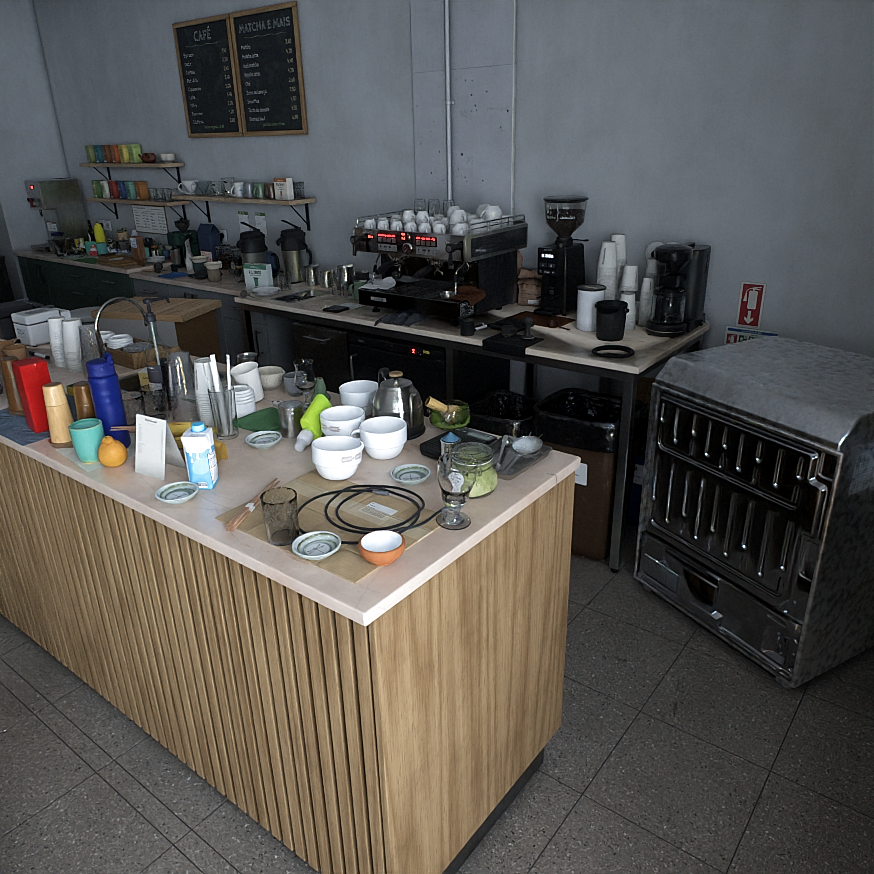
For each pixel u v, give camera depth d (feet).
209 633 5.672
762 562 7.859
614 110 10.572
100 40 17.602
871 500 7.234
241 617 5.264
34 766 7.251
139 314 13.265
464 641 5.189
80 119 19.234
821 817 6.480
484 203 12.366
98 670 7.566
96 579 6.781
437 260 10.893
